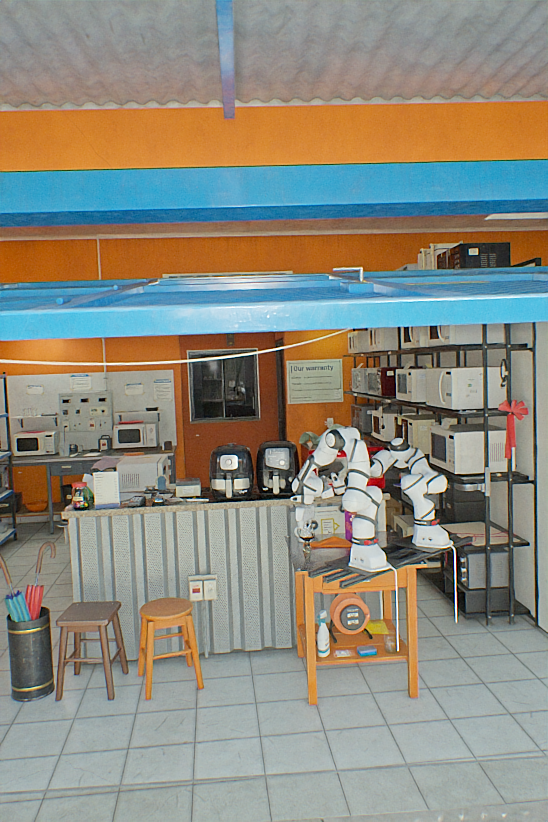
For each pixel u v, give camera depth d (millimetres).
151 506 3975
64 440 7562
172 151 2410
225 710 3453
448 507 5110
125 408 7962
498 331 4568
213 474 4061
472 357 5319
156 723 3352
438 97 2442
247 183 2431
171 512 4050
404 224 7880
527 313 1503
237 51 1989
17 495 7620
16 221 2536
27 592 3749
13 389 7820
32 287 3890
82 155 2394
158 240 7885
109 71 2092
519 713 3318
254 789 2802
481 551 4473
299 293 2413
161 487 4403
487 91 2395
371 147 2446
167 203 2422
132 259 7870
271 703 3506
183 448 8078
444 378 4616
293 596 4160
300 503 4049
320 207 2494
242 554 4074
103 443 7769
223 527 4051
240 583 4104
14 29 1803
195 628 4076
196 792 2797
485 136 2465
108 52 1967
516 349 4287
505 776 2826
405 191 2463
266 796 2754
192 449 9338
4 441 7849
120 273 7867
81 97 2319
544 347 4091
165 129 2403
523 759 2939
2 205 2392
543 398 4132
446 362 5911
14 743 3219
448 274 4019
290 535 4127
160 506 3968
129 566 4011
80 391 7897
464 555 4442
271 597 4133
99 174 2402
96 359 7906
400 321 1491
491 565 4422
